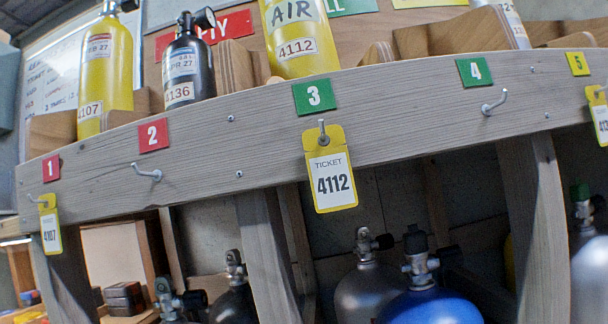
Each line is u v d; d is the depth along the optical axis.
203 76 0.407
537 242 0.308
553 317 0.275
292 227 0.729
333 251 0.761
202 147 0.298
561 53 0.282
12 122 0.864
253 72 0.464
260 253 0.305
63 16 1.978
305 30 0.385
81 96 0.403
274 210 0.347
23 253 0.784
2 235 0.386
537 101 0.280
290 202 0.734
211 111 0.300
